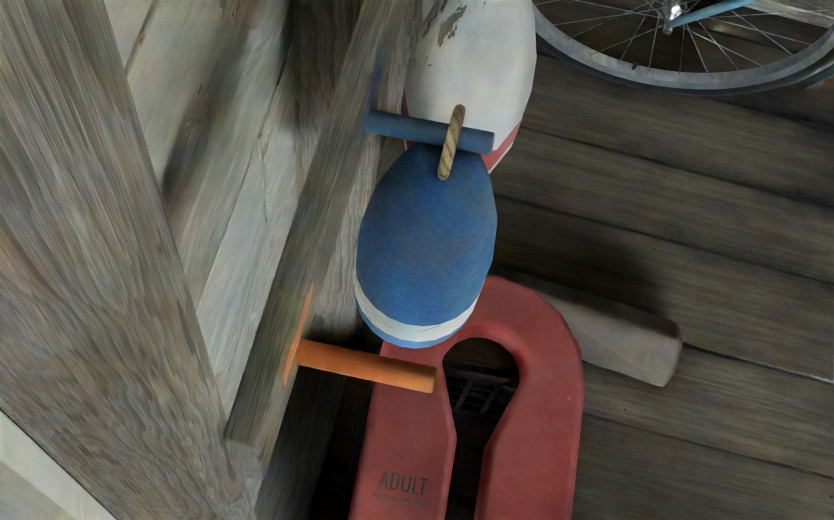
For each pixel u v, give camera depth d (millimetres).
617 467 1844
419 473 1459
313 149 1143
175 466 520
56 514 664
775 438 1893
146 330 337
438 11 832
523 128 2096
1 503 684
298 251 595
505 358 1901
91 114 237
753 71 2018
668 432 1877
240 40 768
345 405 1838
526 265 1979
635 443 1864
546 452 1490
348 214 1271
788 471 1872
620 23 2223
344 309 1575
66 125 223
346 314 1593
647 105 2148
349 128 630
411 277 791
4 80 193
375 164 1175
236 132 837
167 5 567
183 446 469
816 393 1936
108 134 252
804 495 1858
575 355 1554
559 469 1482
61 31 208
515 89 871
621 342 1817
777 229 2064
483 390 1704
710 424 1891
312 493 1732
